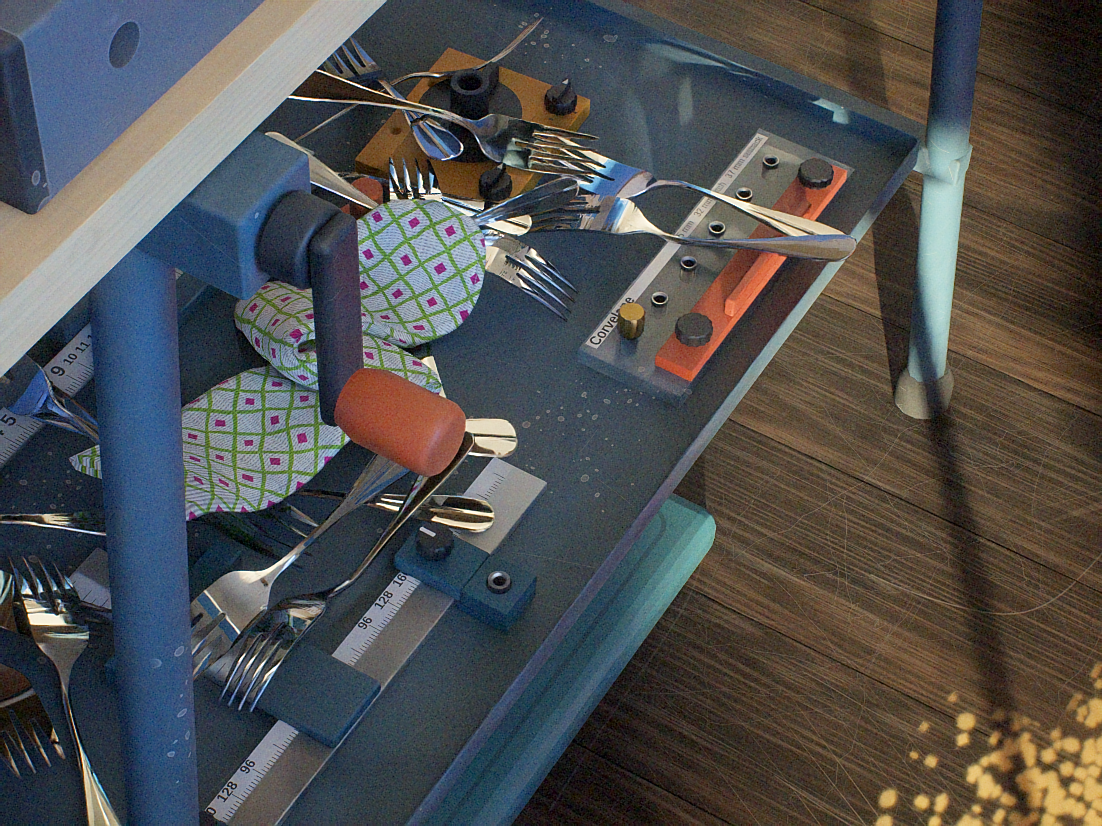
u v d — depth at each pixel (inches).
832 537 60.72
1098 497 61.79
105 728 44.64
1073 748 56.83
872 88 71.69
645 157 54.96
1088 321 65.79
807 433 62.91
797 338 65.08
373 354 49.12
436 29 57.62
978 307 66.01
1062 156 70.01
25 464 48.65
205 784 43.93
